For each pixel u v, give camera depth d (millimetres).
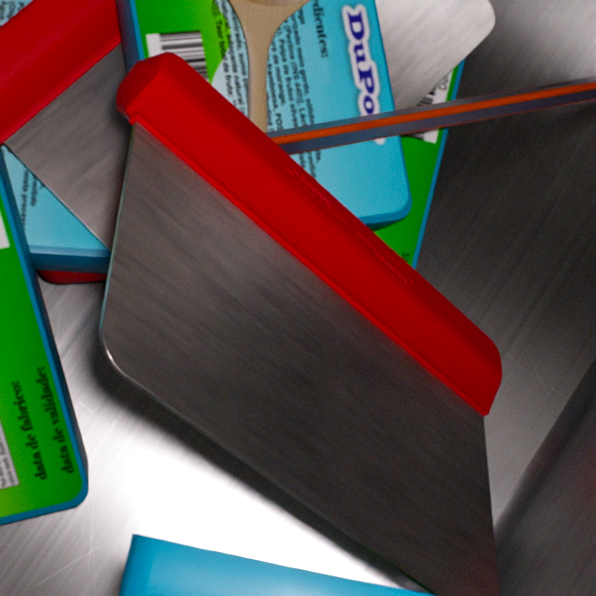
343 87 412
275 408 332
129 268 310
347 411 358
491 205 455
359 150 410
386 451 365
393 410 378
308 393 347
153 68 347
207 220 346
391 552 344
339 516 333
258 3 399
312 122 407
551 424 440
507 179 458
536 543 390
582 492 377
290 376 344
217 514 432
